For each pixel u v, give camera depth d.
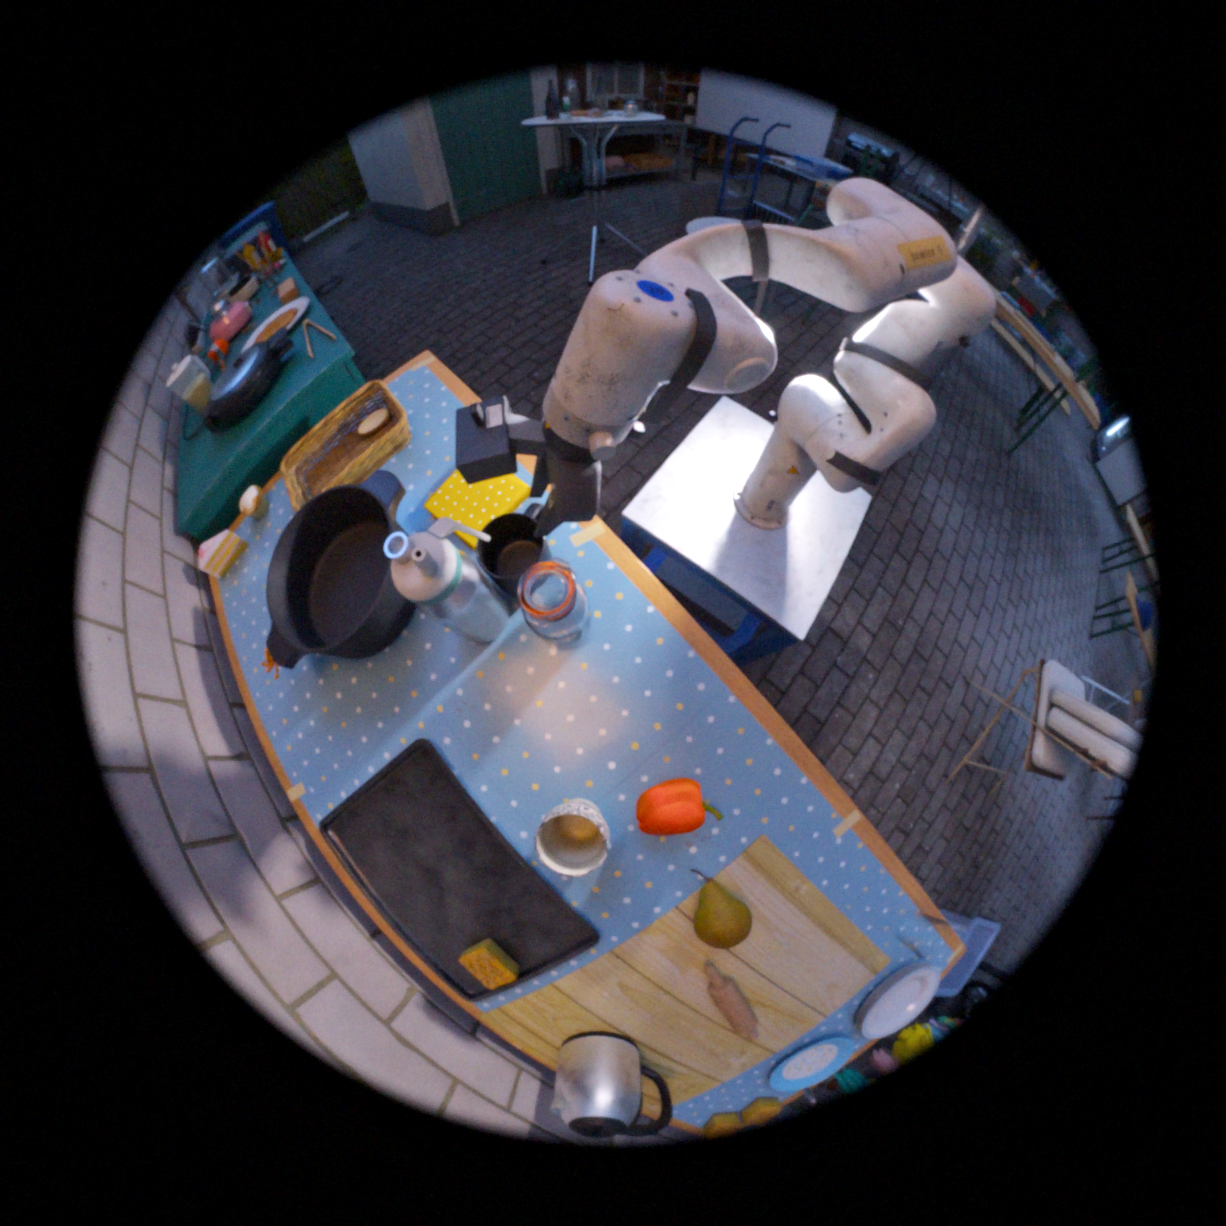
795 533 0.746
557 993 0.420
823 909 0.455
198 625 0.520
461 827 0.498
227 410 0.525
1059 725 0.667
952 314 0.258
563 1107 0.215
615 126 0.954
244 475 0.624
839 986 0.403
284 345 0.592
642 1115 0.325
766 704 0.547
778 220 1.794
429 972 0.421
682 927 0.458
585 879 0.483
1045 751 0.728
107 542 0.284
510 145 1.662
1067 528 1.529
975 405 1.733
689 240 0.236
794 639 0.713
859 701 1.283
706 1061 0.364
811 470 0.577
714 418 0.814
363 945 0.396
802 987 0.410
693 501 0.760
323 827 0.469
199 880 0.215
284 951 0.254
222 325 0.633
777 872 0.478
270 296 0.760
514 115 1.363
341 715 0.534
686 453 0.788
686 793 0.457
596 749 0.532
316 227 2.611
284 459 0.584
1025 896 0.942
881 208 0.179
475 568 0.435
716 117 1.611
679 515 0.752
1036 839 1.039
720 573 0.724
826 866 0.479
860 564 1.416
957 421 1.669
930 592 1.390
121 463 0.345
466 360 1.678
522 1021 0.397
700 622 1.203
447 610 0.411
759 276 0.277
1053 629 1.345
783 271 0.260
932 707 1.268
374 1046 0.220
